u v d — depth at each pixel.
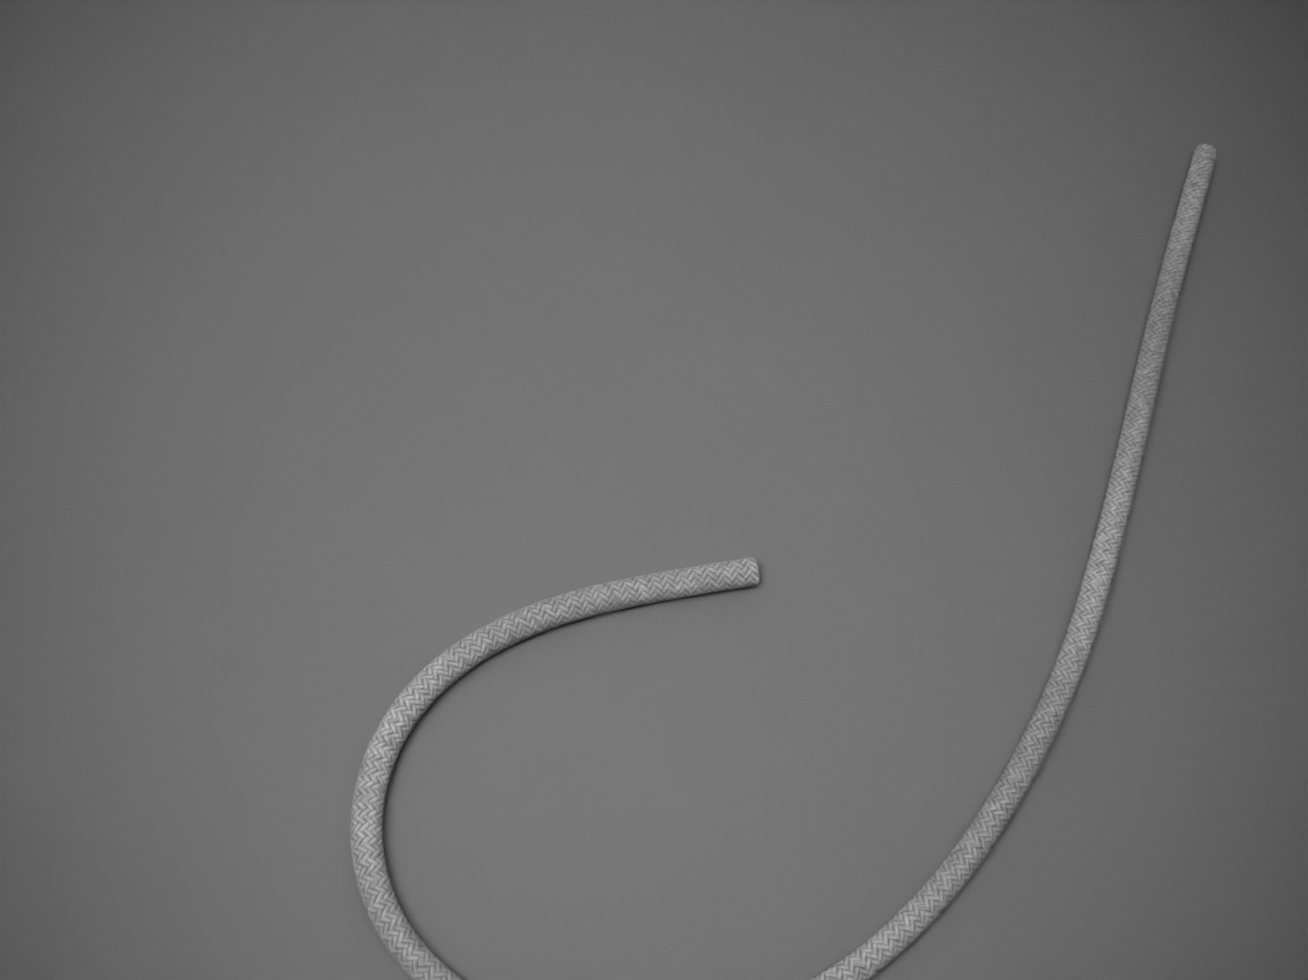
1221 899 0.364
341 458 0.400
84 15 0.464
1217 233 0.461
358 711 0.368
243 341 0.414
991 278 0.445
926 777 0.373
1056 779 0.375
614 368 0.420
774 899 0.356
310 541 0.388
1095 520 0.411
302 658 0.373
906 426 0.419
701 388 0.419
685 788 0.366
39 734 0.358
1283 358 0.442
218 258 0.425
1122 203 0.463
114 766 0.356
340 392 0.409
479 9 0.477
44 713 0.361
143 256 0.424
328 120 0.451
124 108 0.448
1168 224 0.461
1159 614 0.399
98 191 0.433
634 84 0.468
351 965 0.340
